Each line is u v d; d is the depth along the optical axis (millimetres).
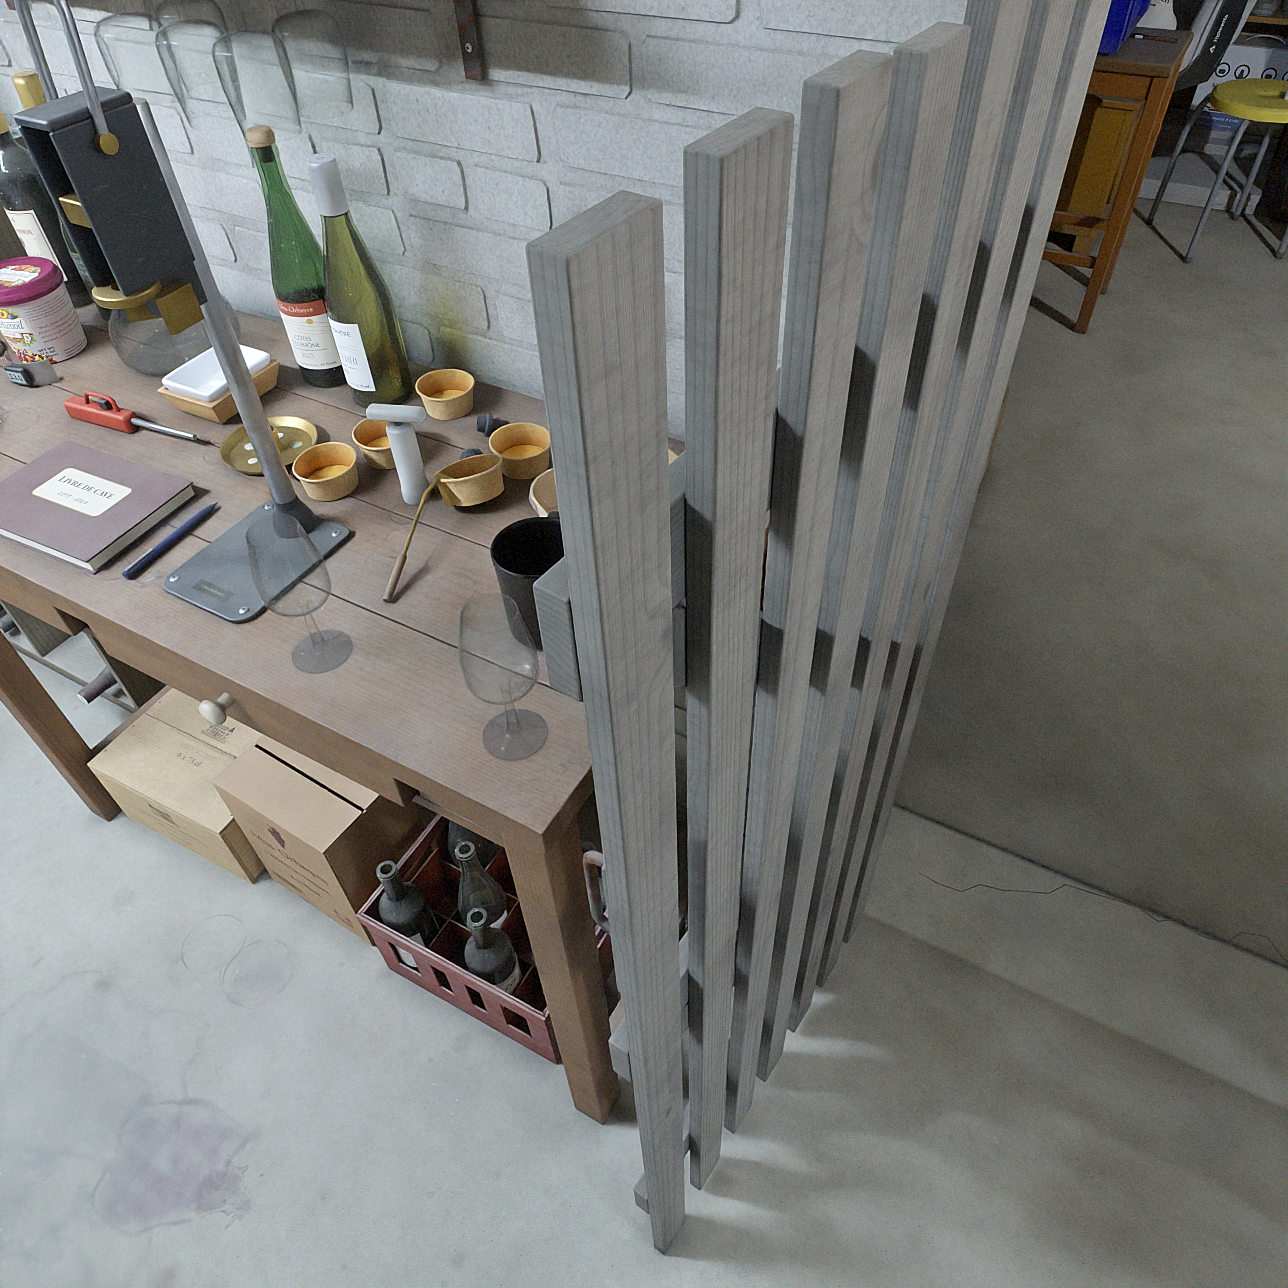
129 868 1804
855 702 925
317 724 875
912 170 497
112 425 1214
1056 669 2073
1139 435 2666
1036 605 2212
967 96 539
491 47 964
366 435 1163
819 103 408
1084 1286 1297
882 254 531
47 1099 1515
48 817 1892
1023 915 1677
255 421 954
